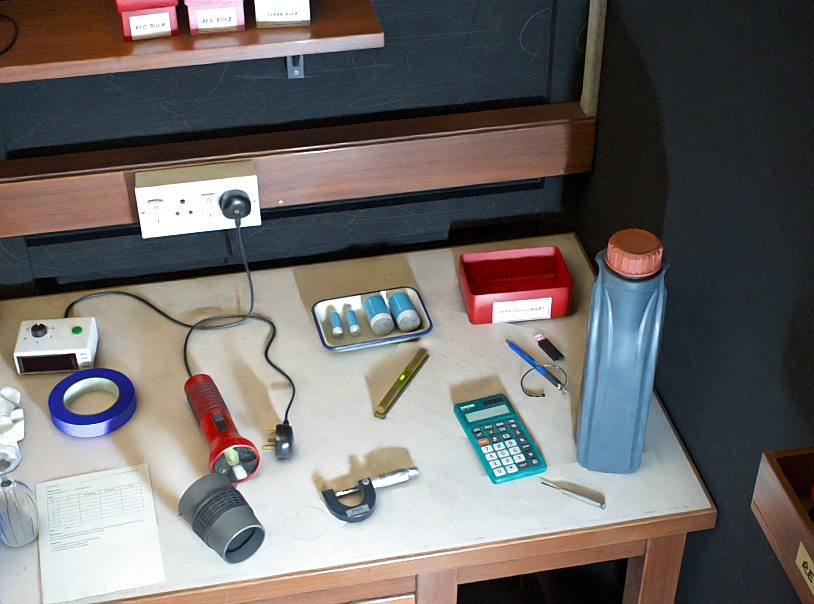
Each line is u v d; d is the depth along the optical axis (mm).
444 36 1965
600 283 1605
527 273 2093
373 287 2082
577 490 1731
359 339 1977
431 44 1969
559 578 2595
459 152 1994
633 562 1831
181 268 2129
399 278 2101
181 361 1942
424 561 1650
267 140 1960
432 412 1852
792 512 1241
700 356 1707
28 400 1876
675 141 1701
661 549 1769
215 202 1904
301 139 1962
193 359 1945
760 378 1525
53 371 1912
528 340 1976
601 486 1737
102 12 1741
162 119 1958
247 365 1934
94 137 1954
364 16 1728
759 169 1457
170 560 1640
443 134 1978
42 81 1884
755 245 1492
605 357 1629
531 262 2081
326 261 2177
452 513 1700
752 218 1491
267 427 1829
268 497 1724
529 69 2029
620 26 1859
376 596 1722
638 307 1586
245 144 1951
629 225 1928
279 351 1959
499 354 1951
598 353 1634
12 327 2007
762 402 1527
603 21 1922
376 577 1651
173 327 2005
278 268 2124
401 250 2194
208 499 1622
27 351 1892
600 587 2336
